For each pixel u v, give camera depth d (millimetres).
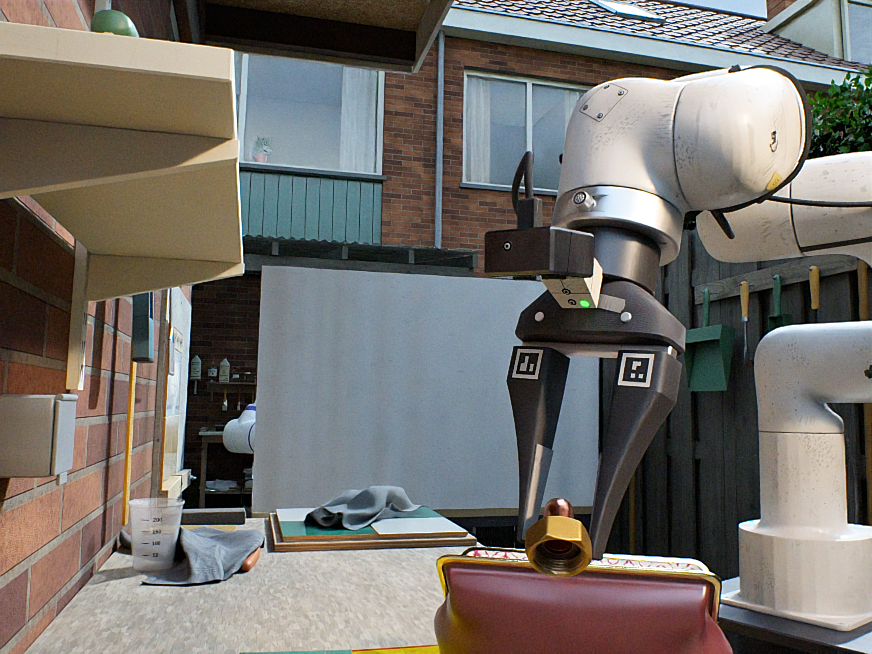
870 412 1944
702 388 2626
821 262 2167
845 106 2532
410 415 2676
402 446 2660
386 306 2689
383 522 1290
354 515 1240
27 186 417
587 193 417
